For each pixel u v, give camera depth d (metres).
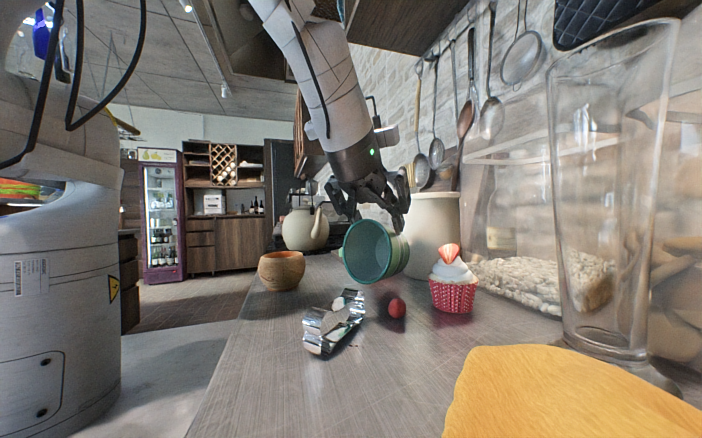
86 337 0.277
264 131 5.182
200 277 4.506
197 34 2.728
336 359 0.230
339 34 0.249
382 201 0.352
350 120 0.279
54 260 0.259
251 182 4.722
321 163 2.791
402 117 1.078
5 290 0.245
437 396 0.182
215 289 3.750
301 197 2.488
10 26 0.237
